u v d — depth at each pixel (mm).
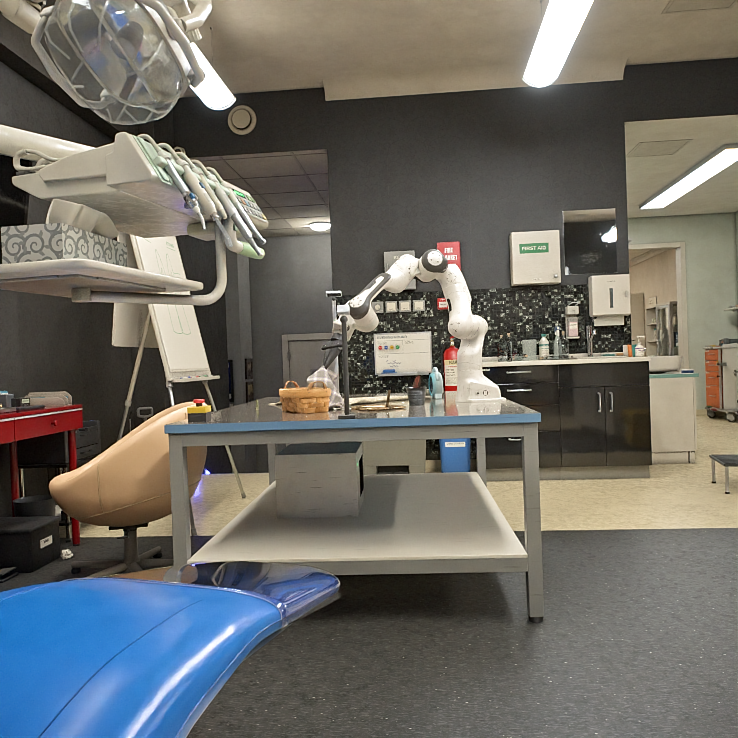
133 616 887
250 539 2647
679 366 5575
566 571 2854
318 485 2976
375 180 5451
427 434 2330
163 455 2724
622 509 3936
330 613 2476
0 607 941
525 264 5215
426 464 5452
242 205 1678
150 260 3965
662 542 3231
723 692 1805
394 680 1941
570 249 5324
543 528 3573
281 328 9197
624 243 5293
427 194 5417
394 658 2084
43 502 3427
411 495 3386
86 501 2664
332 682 1943
